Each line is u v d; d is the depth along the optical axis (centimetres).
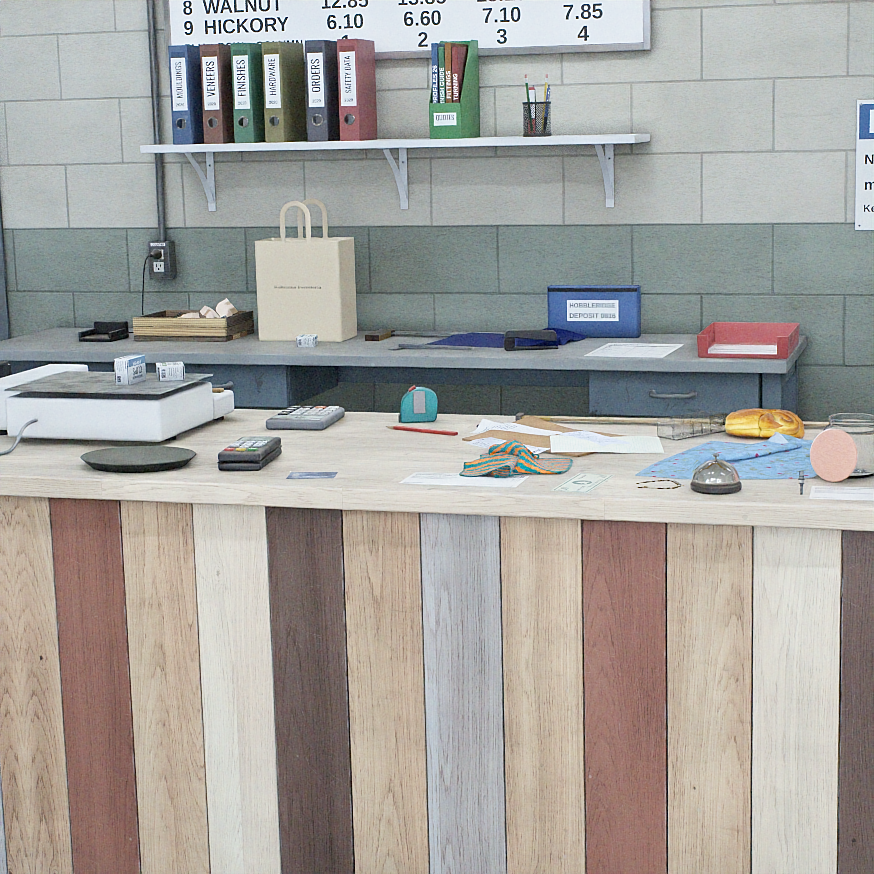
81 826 341.7
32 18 568.3
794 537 292.7
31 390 357.2
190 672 329.2
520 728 312.3
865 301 509.5
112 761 337.3
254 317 564.3
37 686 339.1
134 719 334.3
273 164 553.6
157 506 325.2
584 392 537.7
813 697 296.4
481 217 537.5
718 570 297.3
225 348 519.5
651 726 305.4
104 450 342.2
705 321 523.6
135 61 560.8
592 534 302.5
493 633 310.7
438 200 540.4
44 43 568.6
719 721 301.8
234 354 508.2
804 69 503.2
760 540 294.4
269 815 329.6
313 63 520.9
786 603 295.0
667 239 522.6
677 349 492.5
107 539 329.3
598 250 529.0
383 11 533.2
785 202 511.1
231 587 323.7
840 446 303.1
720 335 501.5
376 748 321.0
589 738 309.0
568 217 529.9
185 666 329.3
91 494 325.0
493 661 311.6
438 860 321.3
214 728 329.8
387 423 374.1
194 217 564.2
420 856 322.2
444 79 511.8
